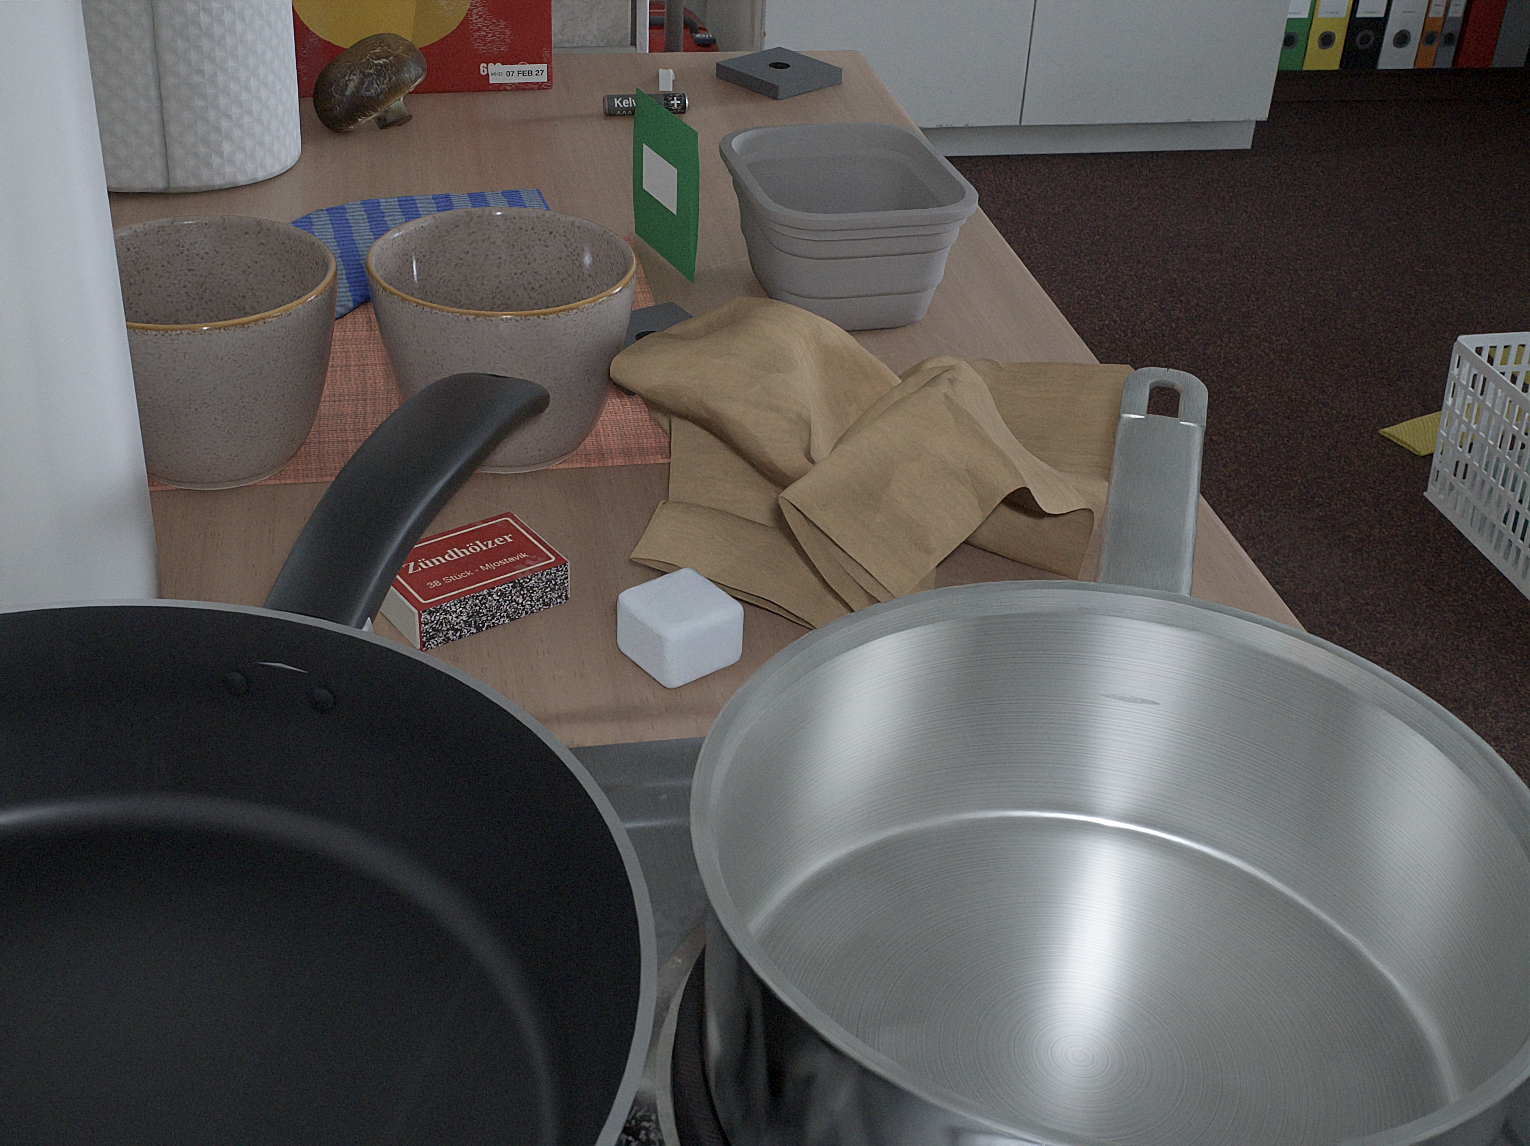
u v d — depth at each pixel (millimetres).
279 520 613
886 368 623
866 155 802
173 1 799
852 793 435
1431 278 3135
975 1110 294
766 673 392
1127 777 449
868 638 412
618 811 488
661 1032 419
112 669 438
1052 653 432
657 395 592
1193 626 422
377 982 405
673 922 458
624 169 899
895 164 799
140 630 435
